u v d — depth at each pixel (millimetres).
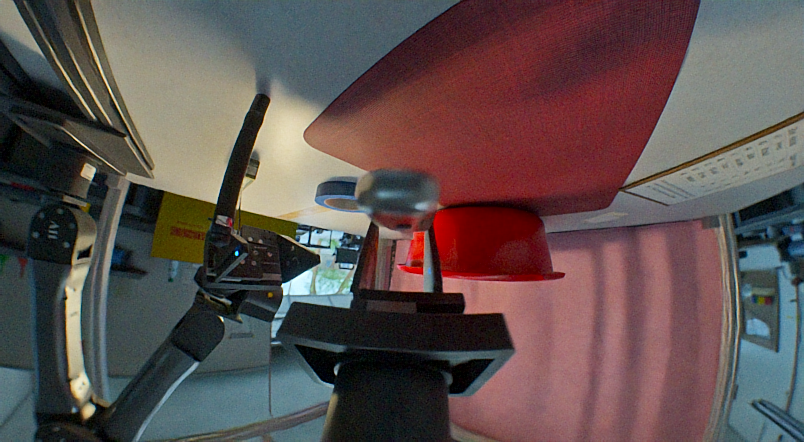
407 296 95
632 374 322
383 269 1068
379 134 192
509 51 91
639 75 72
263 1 71
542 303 585
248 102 148
